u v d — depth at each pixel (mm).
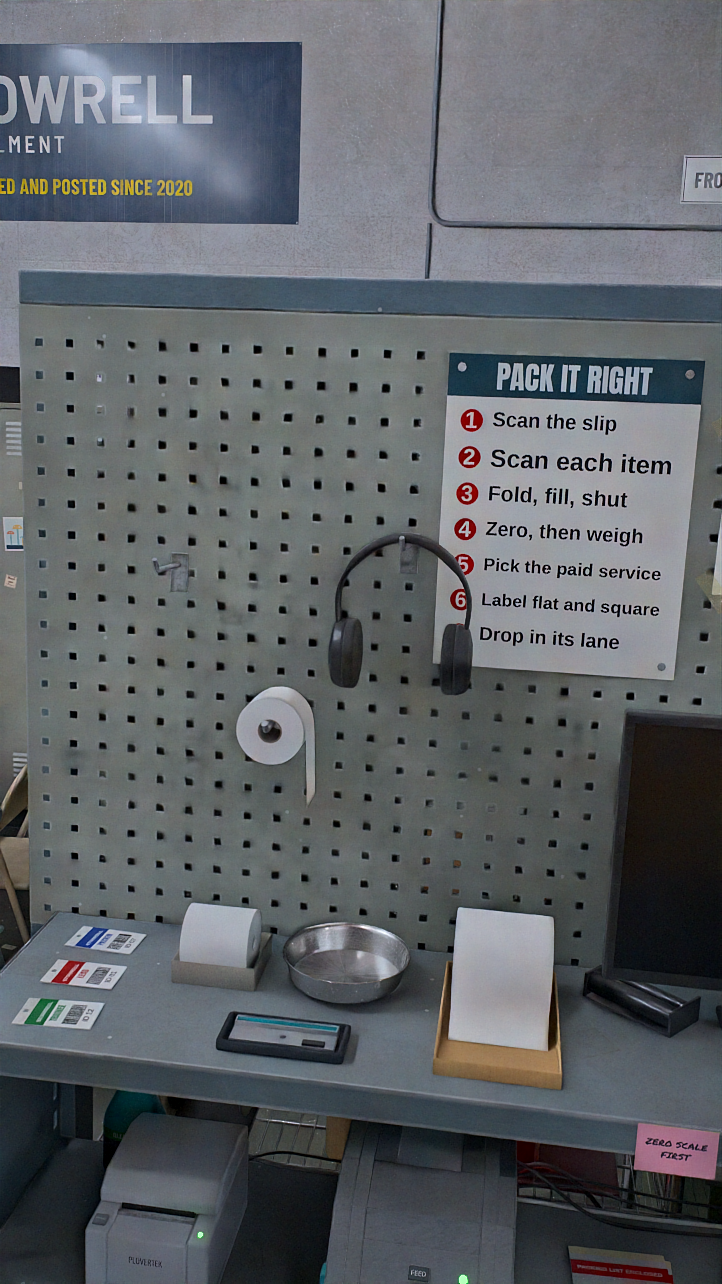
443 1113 1119
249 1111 1821
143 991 1291
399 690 1362
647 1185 2191
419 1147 1259
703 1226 1424
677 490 1265
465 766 1368
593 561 1293
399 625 1346
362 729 1378
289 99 4617
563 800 1358
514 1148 1264
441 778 1375
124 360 1334
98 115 4740
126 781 1437
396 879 1409
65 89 4740
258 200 4711
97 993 1283
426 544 1257
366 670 1363
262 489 1339
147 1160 1308
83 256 4864
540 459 1280
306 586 1354
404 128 4576
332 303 1285
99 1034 1200
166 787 1430
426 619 1340
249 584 1364
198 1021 1233
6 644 4764
